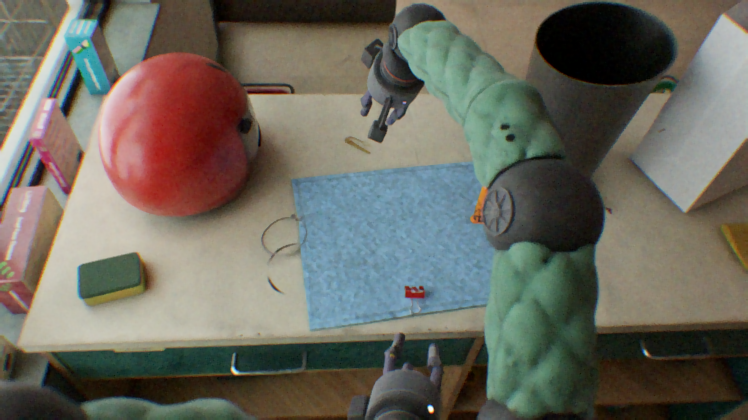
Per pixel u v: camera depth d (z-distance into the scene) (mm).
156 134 854
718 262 1010
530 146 482
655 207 1083
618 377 1348
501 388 448
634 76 1009
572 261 445
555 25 965
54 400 288
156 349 929
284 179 1084
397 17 714
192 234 996
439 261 979
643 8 3093
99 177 1066
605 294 959
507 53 2790
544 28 936
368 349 978
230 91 936
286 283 944
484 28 2911
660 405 1647
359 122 1189
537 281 442
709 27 3009
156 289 926
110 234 988
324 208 1040
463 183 1092
